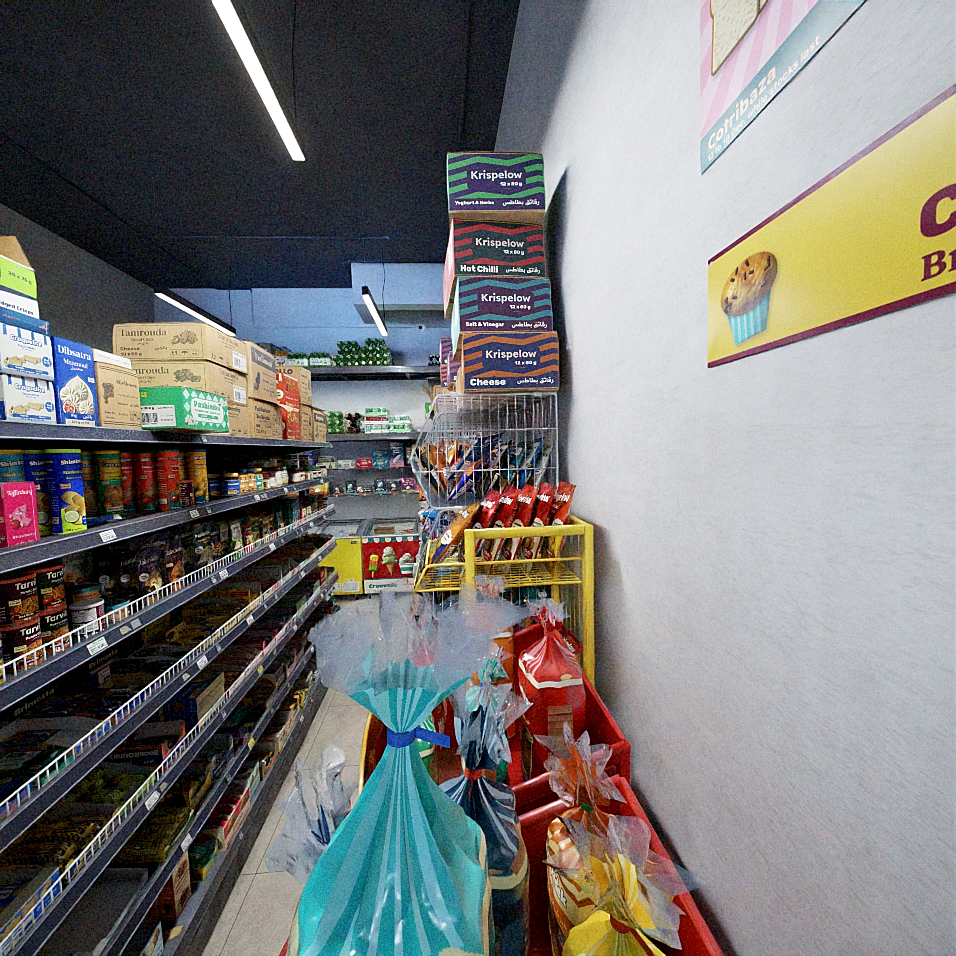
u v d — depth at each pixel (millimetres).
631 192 951
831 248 469
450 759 848
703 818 750
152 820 1492
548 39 1570
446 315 1823
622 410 1039
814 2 476
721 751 695
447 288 1653
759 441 592
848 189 447
